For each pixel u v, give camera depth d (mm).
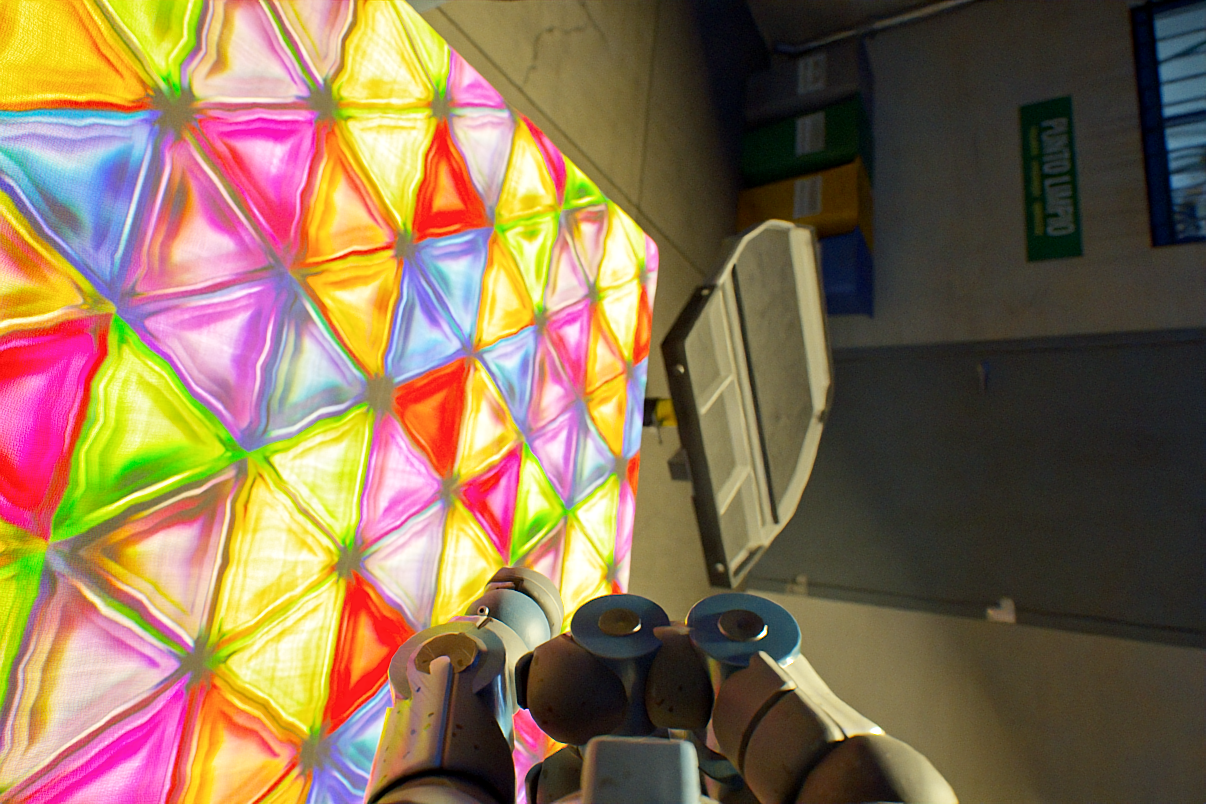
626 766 83
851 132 3083
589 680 129
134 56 236
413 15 345
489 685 142
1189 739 2308
